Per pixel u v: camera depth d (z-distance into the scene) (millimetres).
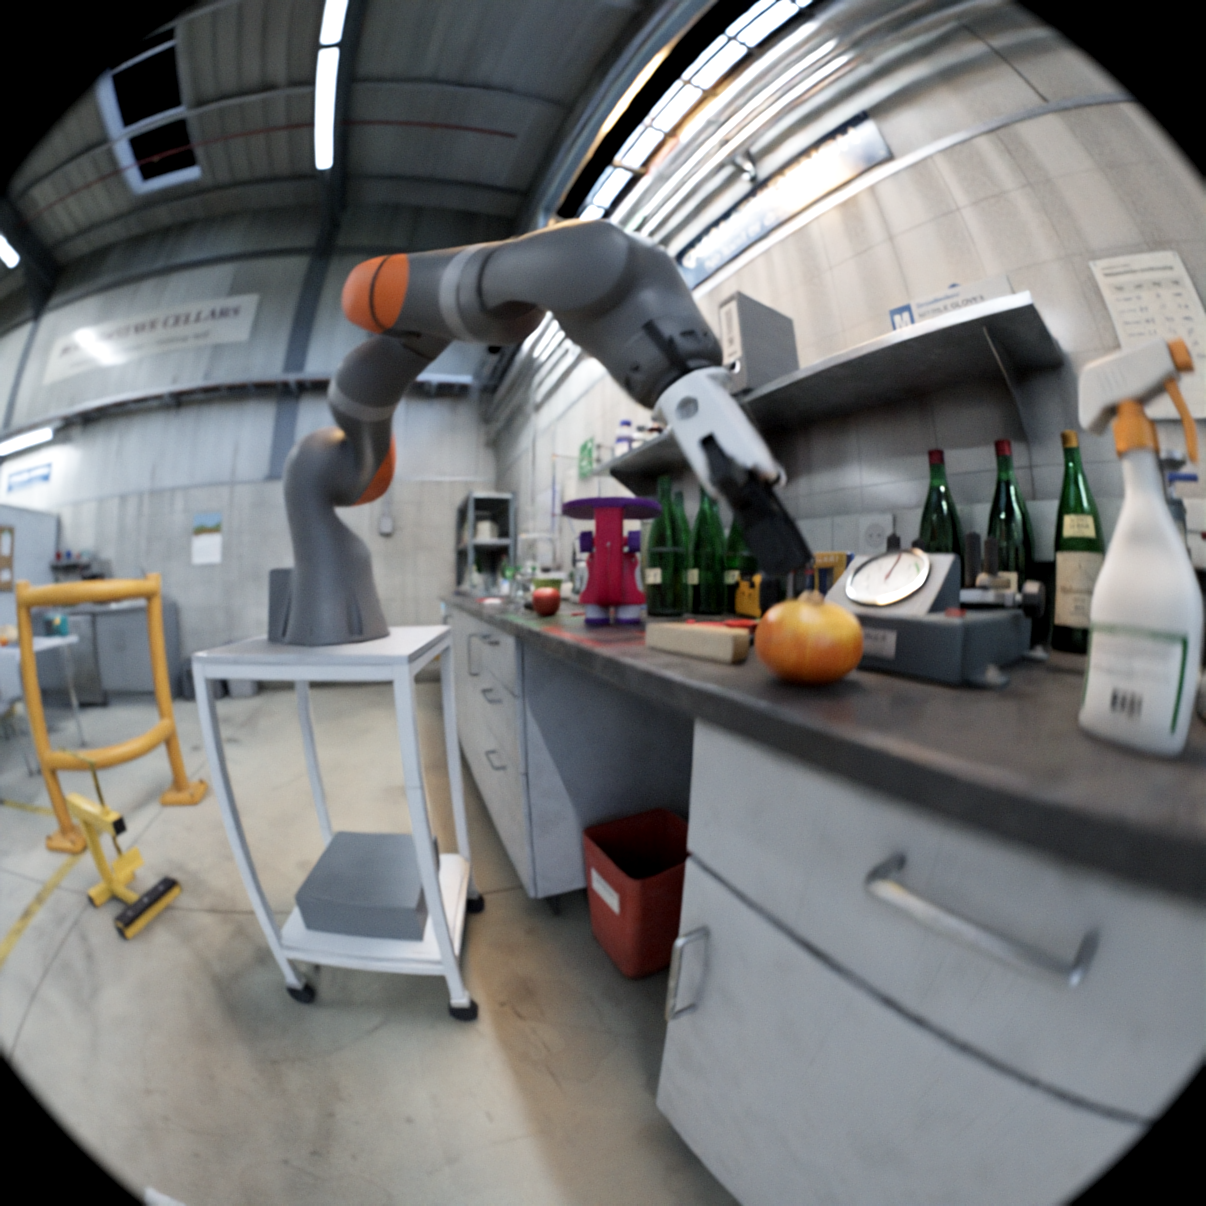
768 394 846
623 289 309
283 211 2893
